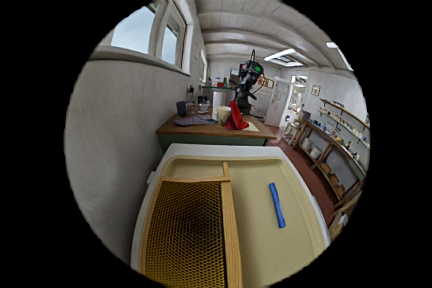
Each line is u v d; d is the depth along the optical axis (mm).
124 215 103
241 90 368
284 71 2163
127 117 179
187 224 82
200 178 140
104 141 98
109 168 108
